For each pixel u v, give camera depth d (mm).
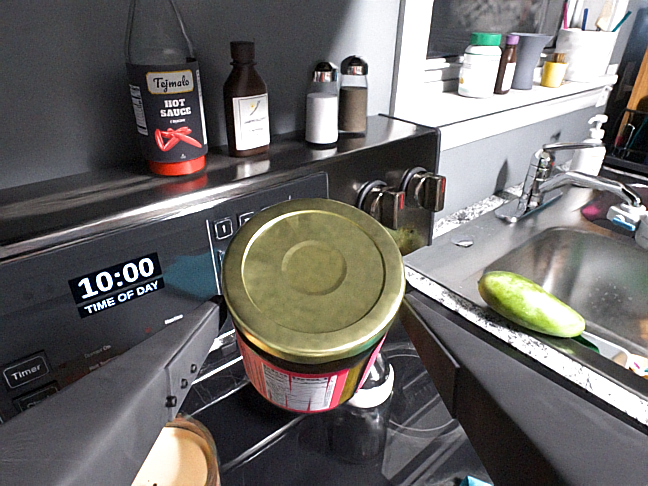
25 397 308
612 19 1045
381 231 177
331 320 153
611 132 1389
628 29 1157
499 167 976
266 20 468
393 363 530
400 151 502
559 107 1032
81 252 304
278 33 484
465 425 100
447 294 660
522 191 957
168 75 327
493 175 973
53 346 312
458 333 126
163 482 346
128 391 89
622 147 1238
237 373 498
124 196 339
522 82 881
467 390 99
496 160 953
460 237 807
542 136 1063
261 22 465
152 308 354
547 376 515
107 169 391
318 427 448
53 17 346
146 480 346
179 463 358
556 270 906
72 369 326
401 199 460
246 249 168
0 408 300
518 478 74
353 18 543
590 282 876
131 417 84
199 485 341
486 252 768
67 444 70
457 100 774
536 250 850
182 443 372
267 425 449
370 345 155
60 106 375
